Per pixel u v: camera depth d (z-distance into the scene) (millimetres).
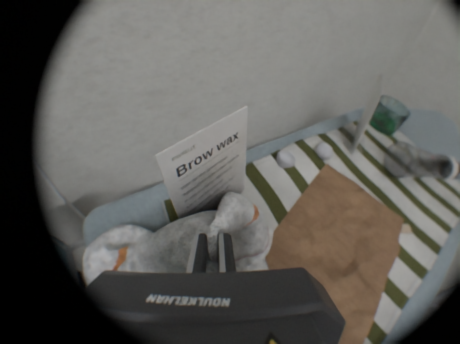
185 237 159
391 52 661
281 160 332
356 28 457
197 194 207
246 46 322
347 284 236
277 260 244
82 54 194
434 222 335
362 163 402
